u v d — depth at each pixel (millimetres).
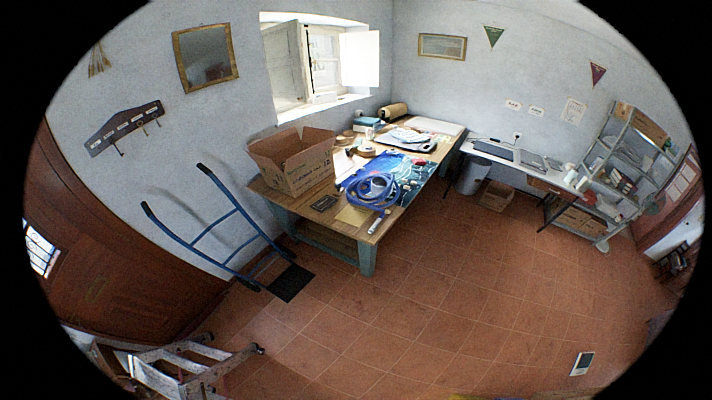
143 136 449
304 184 962
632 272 911
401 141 1304
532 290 1178
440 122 1722
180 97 490
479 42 943
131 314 482
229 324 1027
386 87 1736
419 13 873
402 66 1528
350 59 1229
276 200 948
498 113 1477
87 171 264
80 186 243
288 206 916
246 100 777
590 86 651
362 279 1391
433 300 1237
